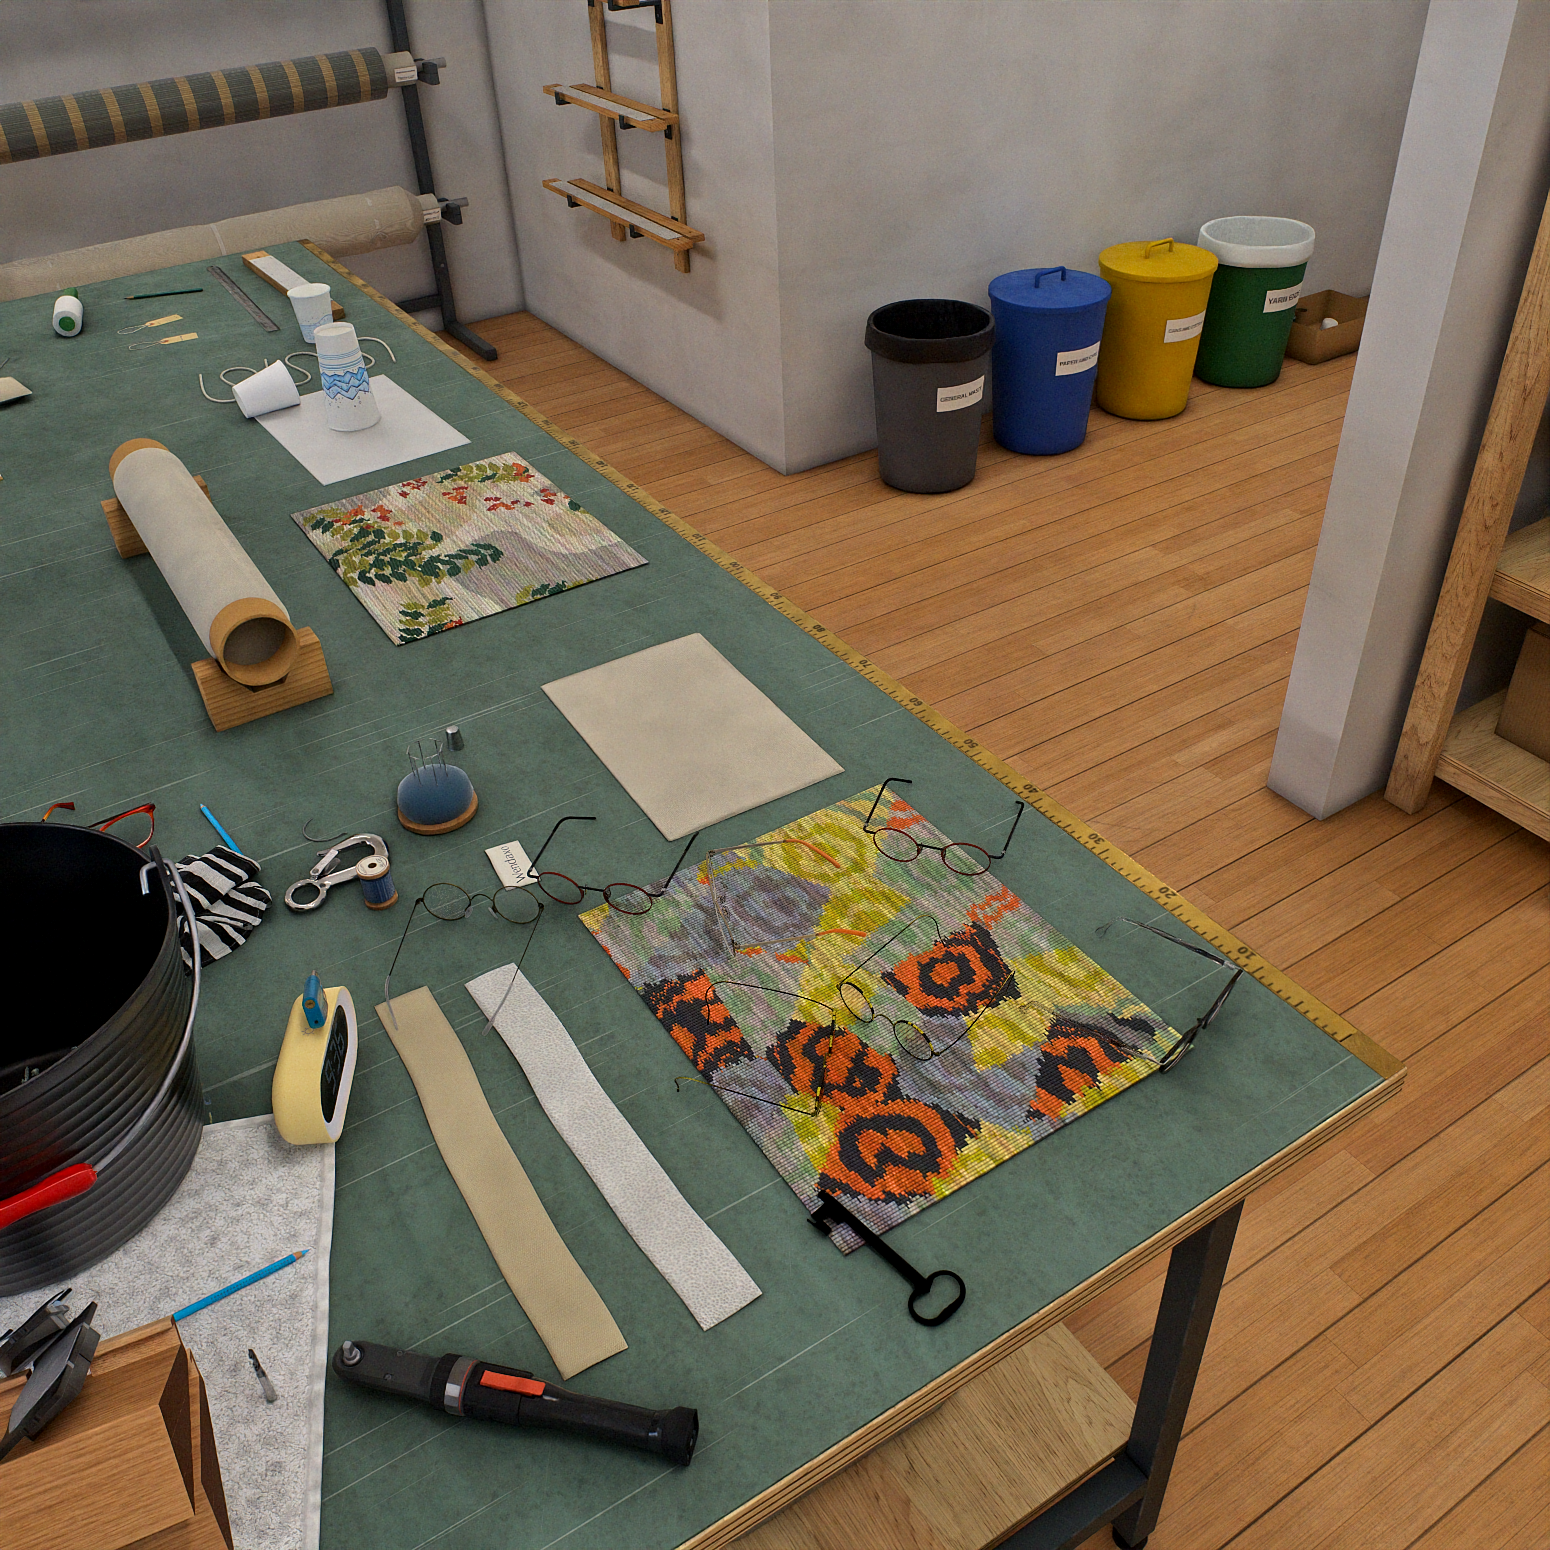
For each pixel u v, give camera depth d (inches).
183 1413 34.96
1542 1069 90.13
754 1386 38.07
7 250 173.93
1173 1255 54.32
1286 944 100.15
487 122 197.99
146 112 164.38
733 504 159.18
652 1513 35.44
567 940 52.34
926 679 129.16
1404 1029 93.35
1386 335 90.53
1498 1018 93.75
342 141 188.89
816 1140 44.46
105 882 44.90
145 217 180.53
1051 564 145.32
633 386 188.49
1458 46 79.74
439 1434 37.31
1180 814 112.23
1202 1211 42.36
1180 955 50.44
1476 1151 85.32
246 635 63.65
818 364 159.03
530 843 56.95
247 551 78.37
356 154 190.68
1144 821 111.72
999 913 52.43
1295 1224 81.83
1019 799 57.96
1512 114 80.57
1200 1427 72.41
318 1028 45.00
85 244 178.32
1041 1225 41.75
